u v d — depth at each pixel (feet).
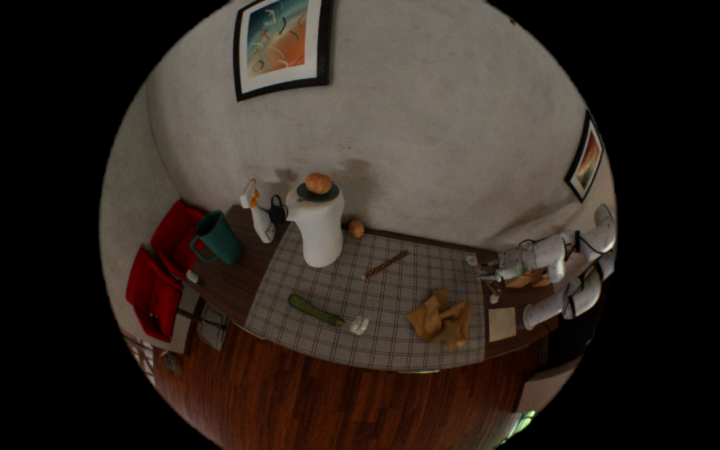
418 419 1.846
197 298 3.169
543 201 1.037
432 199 1.528
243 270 1.526
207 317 3.070
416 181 1.417
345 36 0.546
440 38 0.422
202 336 2.623
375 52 0.639
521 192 1.113
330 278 1.586
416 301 1.467
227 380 1.999
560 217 1.019
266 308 1.309
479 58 0.427
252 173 1.668
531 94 0.387
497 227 1.567
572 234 0.510
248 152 1.433
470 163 1.127
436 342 1.186
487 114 0.756
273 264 1.621
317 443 1.206
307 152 1.381
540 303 0.994
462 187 1.330
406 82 0.785
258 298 1.358
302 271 1.607
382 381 2.780
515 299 1.378
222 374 2.069
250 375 2.389
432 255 1.819
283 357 2.983
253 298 1.350
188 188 2.154
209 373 1.873
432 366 1.029
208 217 1.291
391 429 1.692
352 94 0.928
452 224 1.720
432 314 1.283
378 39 0.547
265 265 1.604
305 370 2.849
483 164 1.087
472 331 1.213
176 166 1.669
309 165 1.494
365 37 0.545
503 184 1.145
